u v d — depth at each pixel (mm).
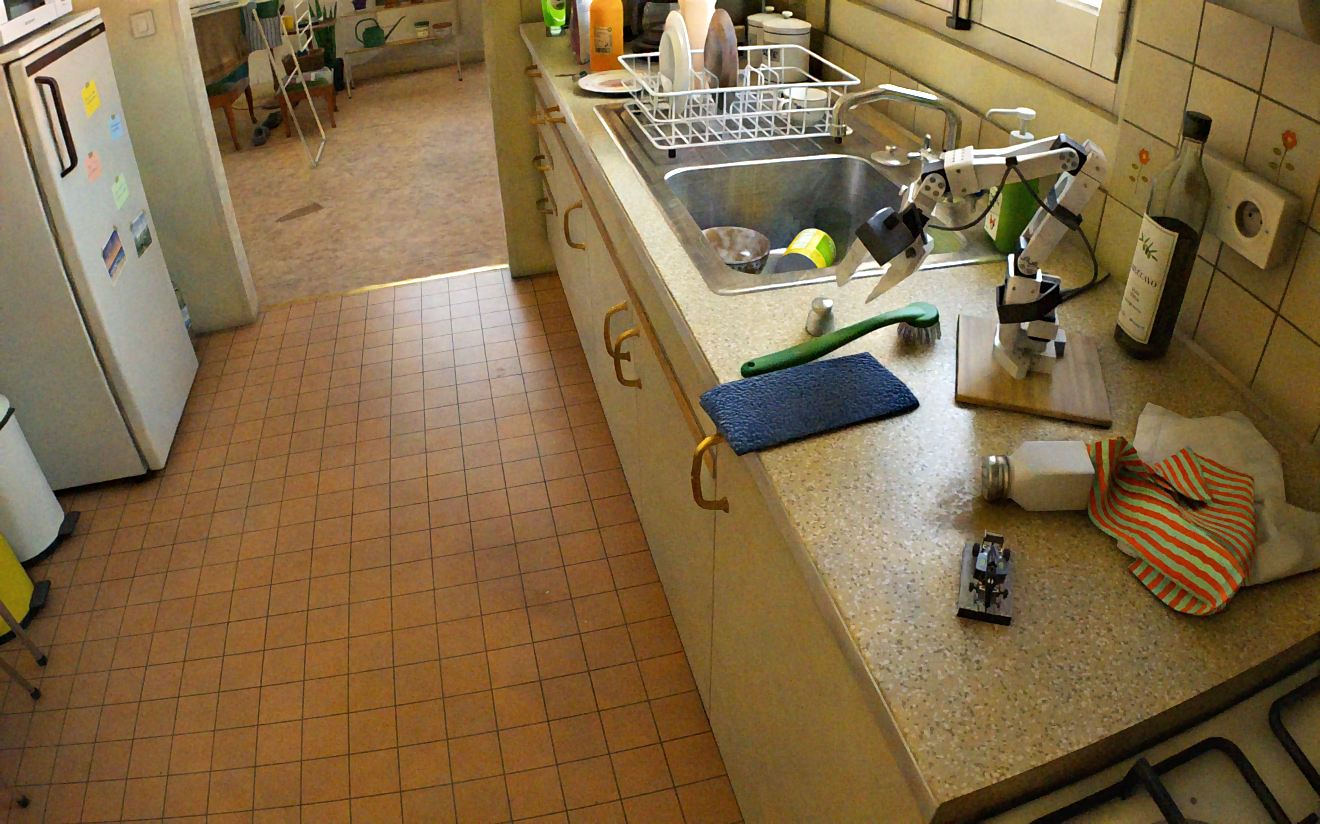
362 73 5668
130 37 2163
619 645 1719
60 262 1710
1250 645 570
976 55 1280
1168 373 880
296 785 1432
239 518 2030
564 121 1992
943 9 1375
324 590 1839
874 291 889
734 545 1056
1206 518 667
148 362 2097
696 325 973
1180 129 873
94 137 1817
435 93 5188
